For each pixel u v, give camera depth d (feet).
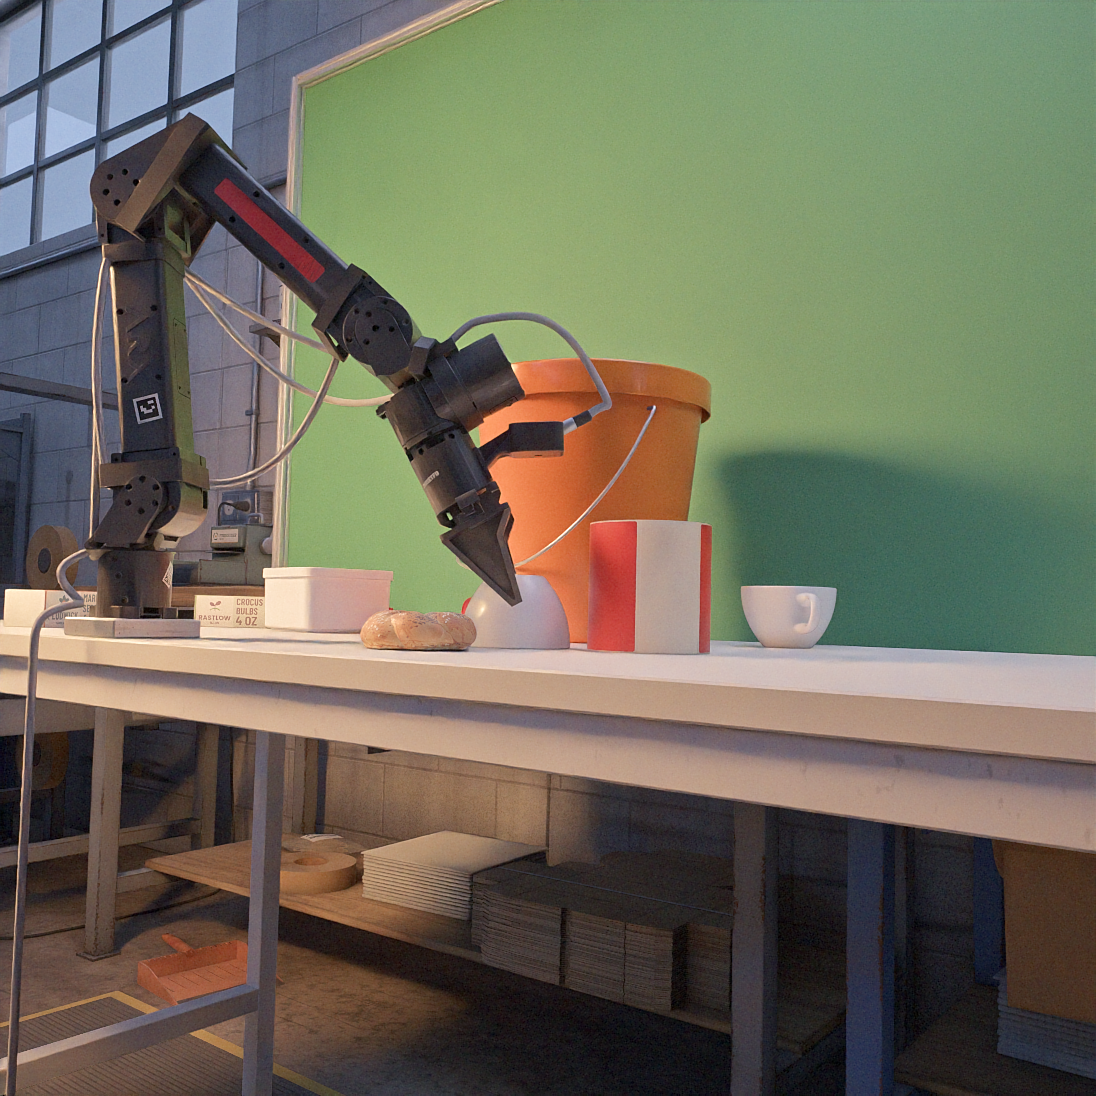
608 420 3.407
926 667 2.338
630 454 3.313
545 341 4.949
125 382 3.015
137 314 3.003
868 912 4.683
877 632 3.880
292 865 8.048
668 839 8.004
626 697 1.762
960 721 1.425
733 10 4.423
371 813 9.888
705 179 4.458
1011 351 3.647
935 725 1.445
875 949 4.655
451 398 2.912
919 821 1.483
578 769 1.854
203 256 12.010
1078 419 3.502
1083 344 3.507
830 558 4.011
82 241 13.600
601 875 6.867
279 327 3.202
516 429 2.942
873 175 3.997
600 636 2.773
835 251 4.074
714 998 5.775
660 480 3.492
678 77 4.574
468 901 7.284
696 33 4.530
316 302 2.975
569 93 4.950
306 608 3.862
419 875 7.522
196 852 9.060
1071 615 3.479
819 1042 5.514
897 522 3.859
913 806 1.490
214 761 10.576
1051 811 1.379
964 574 3.700
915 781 1.490
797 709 1.572
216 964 8.178
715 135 4.440
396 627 2.532
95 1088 6.014
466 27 5.402
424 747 2.090
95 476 2.971
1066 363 3.536
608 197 4.771
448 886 7.383
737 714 1.633
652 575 2.714
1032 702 1.395
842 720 1.528
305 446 6.004
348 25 10.764
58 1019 6.981
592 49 4.880
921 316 3.850
